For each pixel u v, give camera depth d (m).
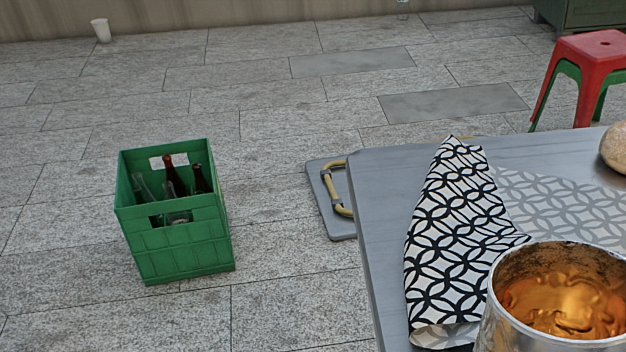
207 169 1.806
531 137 0.591
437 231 0.450
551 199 0.504
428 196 0.476
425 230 0.448
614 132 0.538
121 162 1.667
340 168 2.054
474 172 0.527
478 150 0.562
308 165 2.076
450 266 0.421
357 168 0.556
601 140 0.548
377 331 0.400
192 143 1.739
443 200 0.476
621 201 0.498
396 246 0.464
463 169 0.522
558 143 0.580
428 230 0.449
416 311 0.386
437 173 0.503
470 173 0.523
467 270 0.417
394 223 0.487
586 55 1.886
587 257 0.296
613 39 1.978
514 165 0.551
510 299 0.320
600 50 1.907
